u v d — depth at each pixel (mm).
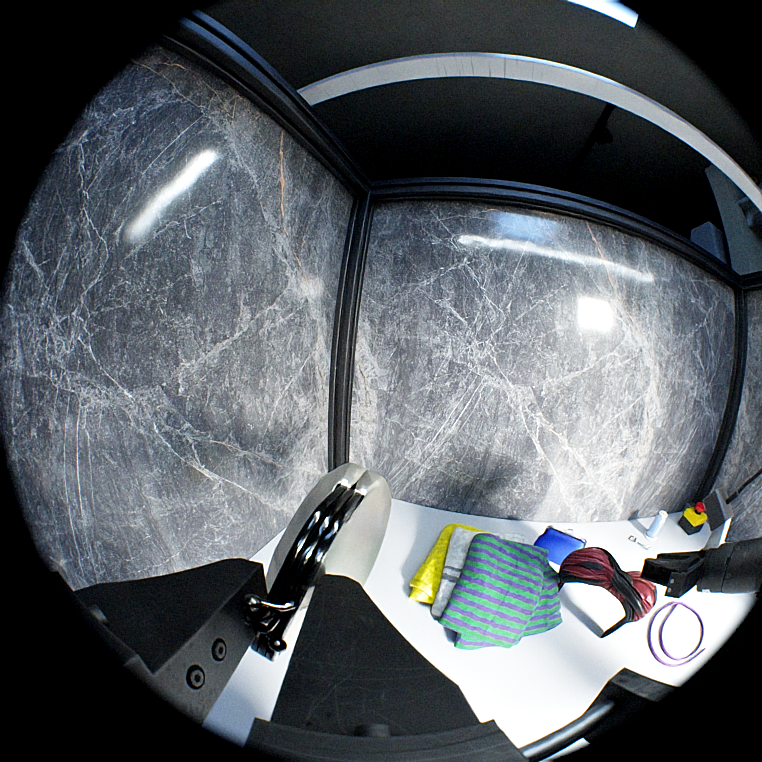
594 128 621
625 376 385
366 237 485
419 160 1402
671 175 566
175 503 163
